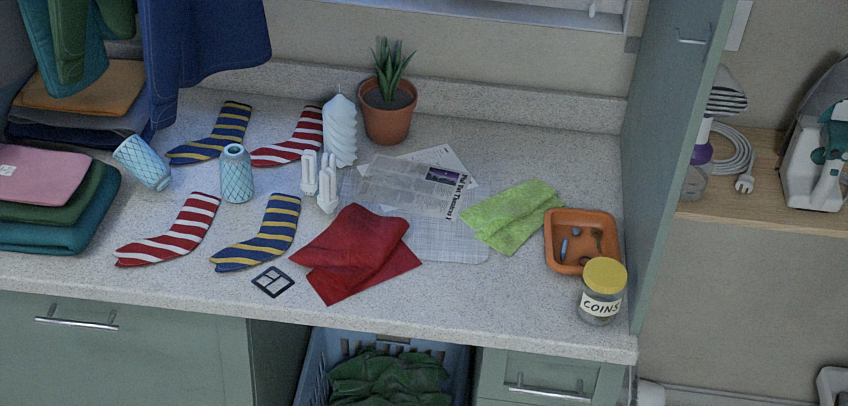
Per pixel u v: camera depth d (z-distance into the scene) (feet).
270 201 6.549
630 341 5.920
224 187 6.511
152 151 6.555
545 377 6.258
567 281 6.241
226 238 6.339
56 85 5.804
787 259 8.018
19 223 6.108
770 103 7.095
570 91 7.200
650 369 9.041
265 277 6.117
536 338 5.894
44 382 6.826
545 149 7.172
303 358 8.609
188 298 5.972
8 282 6.035
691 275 8.242
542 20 6.902
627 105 7.137
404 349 8.886
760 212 6.566
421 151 7.069
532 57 7.049
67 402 6.948
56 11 4.910
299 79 7.311
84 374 6.726
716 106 6.029
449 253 6.345
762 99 7.080
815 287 8.180
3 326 6.483
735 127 7.213
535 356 6.101
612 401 6.295
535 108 7.255
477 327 5.926
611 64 7.020
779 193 6.715
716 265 8.141
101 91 6.779
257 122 7.202
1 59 5.802
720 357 8.838
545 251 6.421
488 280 6.207
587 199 6.808
